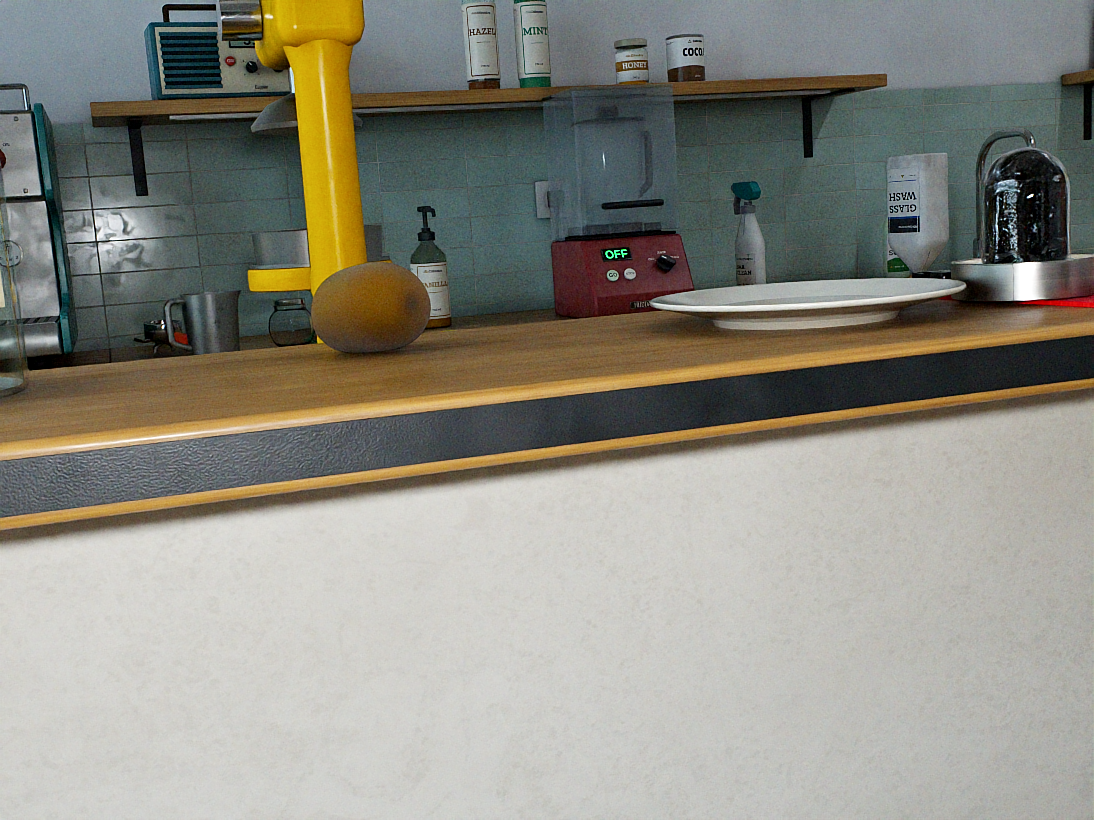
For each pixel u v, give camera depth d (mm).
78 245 2654
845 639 770
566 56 2945
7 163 2200
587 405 525
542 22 2750
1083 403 805
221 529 644
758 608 749
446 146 2873
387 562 674
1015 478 796
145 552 634
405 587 679
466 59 2738
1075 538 816
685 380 540
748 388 548
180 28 2499
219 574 647
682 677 738
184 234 2718
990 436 786
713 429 547
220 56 2533
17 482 459
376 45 2805
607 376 532
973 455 784
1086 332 603
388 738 686
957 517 786
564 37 2938
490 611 696
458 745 699
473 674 697
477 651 696
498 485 688
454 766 700
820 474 751
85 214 2651
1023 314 659
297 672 666
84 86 2629
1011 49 3320
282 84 2584
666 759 741
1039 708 823
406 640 682
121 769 643
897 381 571
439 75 2857
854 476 759
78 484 466
